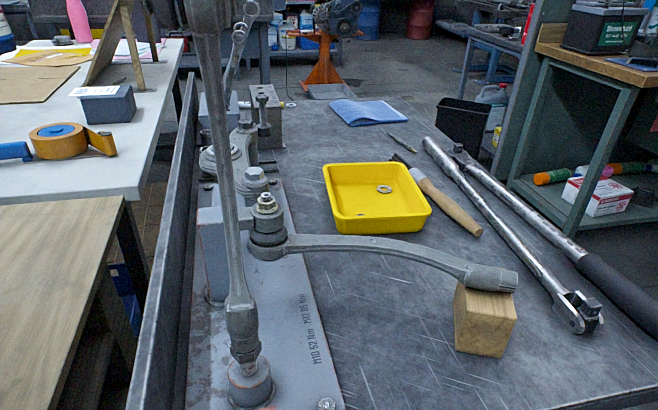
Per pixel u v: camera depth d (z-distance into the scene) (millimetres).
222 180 260
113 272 1750
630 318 447
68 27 2086
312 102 1021
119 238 979
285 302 439
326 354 385
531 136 2084
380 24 6660
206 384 356
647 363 399
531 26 1892
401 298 463
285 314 425
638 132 2164
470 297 386
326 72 3990
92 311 694
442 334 421
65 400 618
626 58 1622
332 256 522
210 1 172
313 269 500
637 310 431
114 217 720
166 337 352
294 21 6045
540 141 2229
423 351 403
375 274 495
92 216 720
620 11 1593
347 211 604
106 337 717
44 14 1999
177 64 1758
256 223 397
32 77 1450
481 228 548
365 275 493
